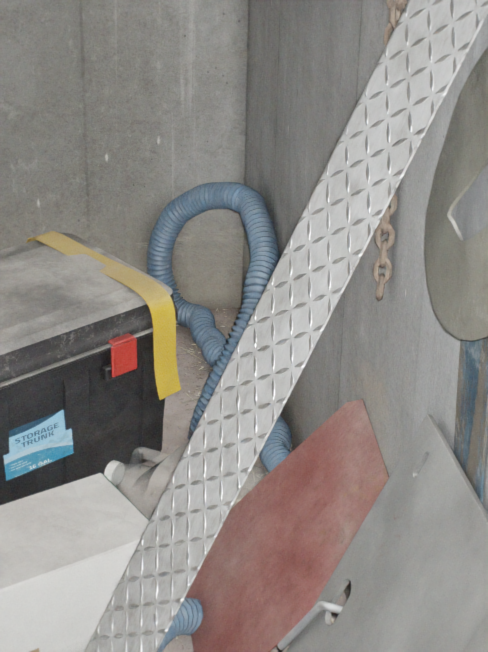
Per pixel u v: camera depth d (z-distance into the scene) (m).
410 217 1.749
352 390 2.128
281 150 2.606
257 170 2.890
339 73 2.095
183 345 3.042
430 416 1.671
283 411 2.743
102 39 2.872
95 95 2.925
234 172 3.058
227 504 1.560
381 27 1.837
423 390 1.734
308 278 1.506
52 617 2.034
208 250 3.136
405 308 1.797
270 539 2.070
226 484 1.568
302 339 1.496
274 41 2.615
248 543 2.110
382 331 1.923
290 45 2.462
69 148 2.970
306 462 2.090
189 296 3.182
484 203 1.462
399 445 1.866
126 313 2.397
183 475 1.643
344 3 2.037
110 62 2.897
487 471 1.502
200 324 3.012
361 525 1.733
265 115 2.757
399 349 1.838
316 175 2.303
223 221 3.109
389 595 1.609
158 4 2.857
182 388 2.869
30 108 2.915
